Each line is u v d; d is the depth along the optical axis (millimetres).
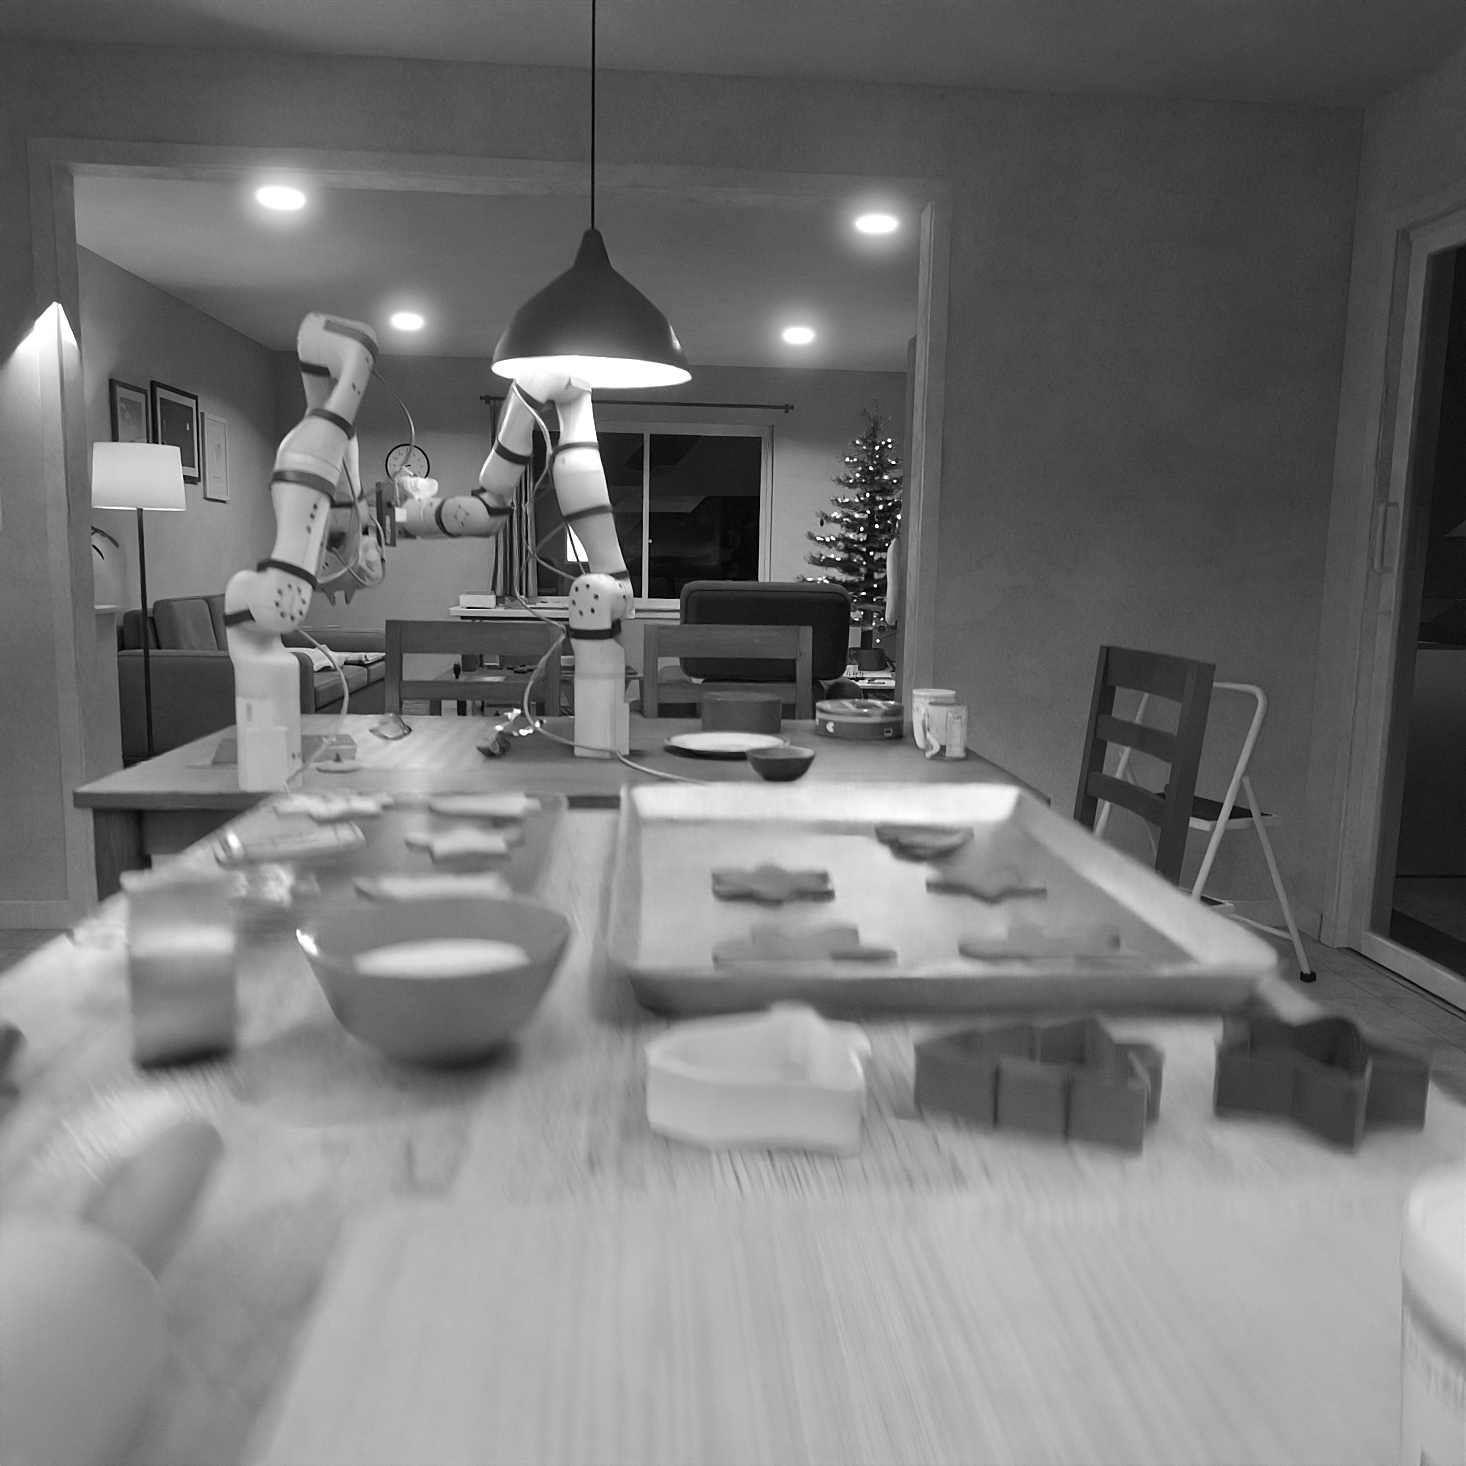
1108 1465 260
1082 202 3508
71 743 3490
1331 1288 326
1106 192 3510
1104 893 759
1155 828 3786
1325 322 3609
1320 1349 300
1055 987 555
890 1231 349
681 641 3021
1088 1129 435
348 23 3108
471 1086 470
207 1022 467
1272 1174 415
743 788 964
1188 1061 508
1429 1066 449
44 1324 235
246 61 3289
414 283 6128
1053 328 3551
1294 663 3747
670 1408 275
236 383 7580
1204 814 3271
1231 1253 342
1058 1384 285
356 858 811
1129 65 3265
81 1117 438
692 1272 327
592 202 2191
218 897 478
